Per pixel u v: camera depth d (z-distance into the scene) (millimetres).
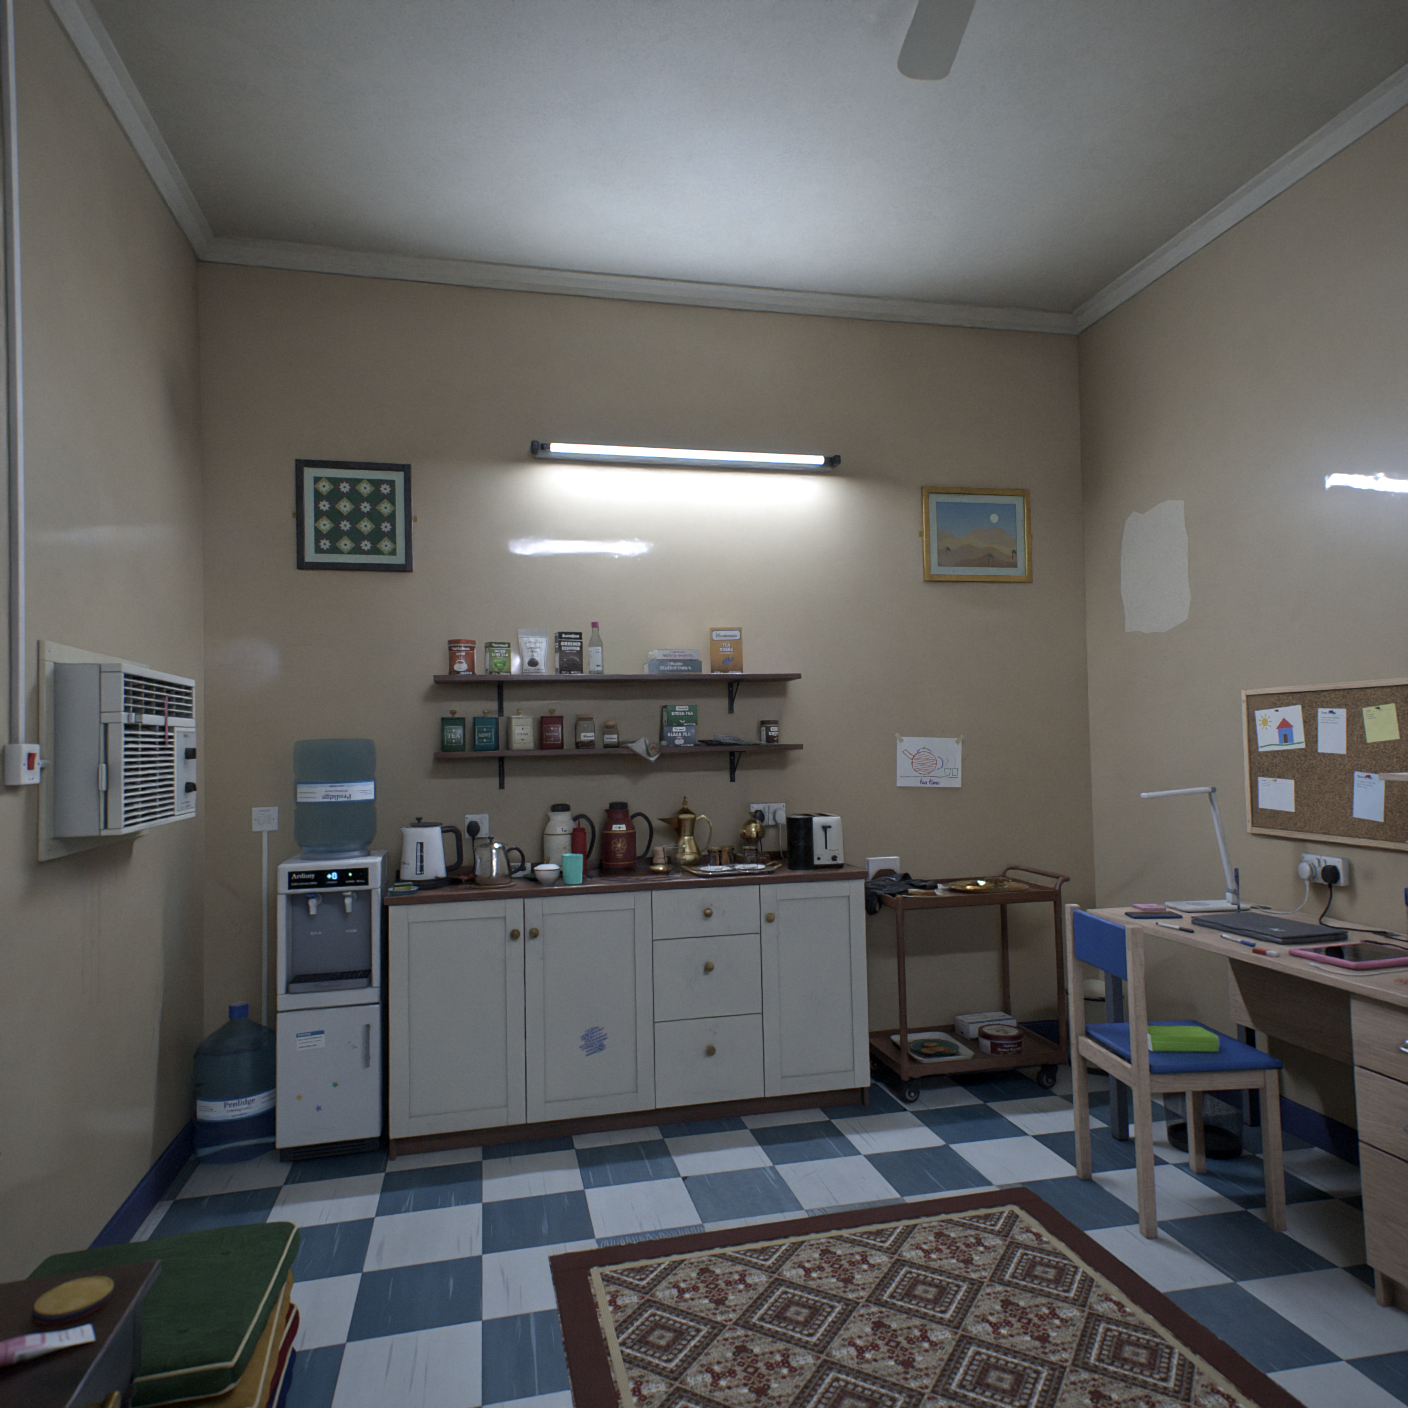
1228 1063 2667
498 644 3626
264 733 3577
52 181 2379
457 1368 2149
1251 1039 3375
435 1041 3247
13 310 2133
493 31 2570
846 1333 2233
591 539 3872
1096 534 4273
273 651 3594
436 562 3735
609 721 3861
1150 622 3939
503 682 3629
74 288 2484
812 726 4050
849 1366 2119
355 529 3666
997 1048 3736
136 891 2835
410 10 2497
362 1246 2676
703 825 3930
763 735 3906
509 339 3829
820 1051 3543
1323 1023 2998
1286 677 3293
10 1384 1279
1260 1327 2253
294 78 2739
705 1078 3436
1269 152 3196
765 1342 2206
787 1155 3179
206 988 3504
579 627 3848
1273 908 3297
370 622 3673
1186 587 3740
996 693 4244
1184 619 3753
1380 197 2960
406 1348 2225
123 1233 2705
